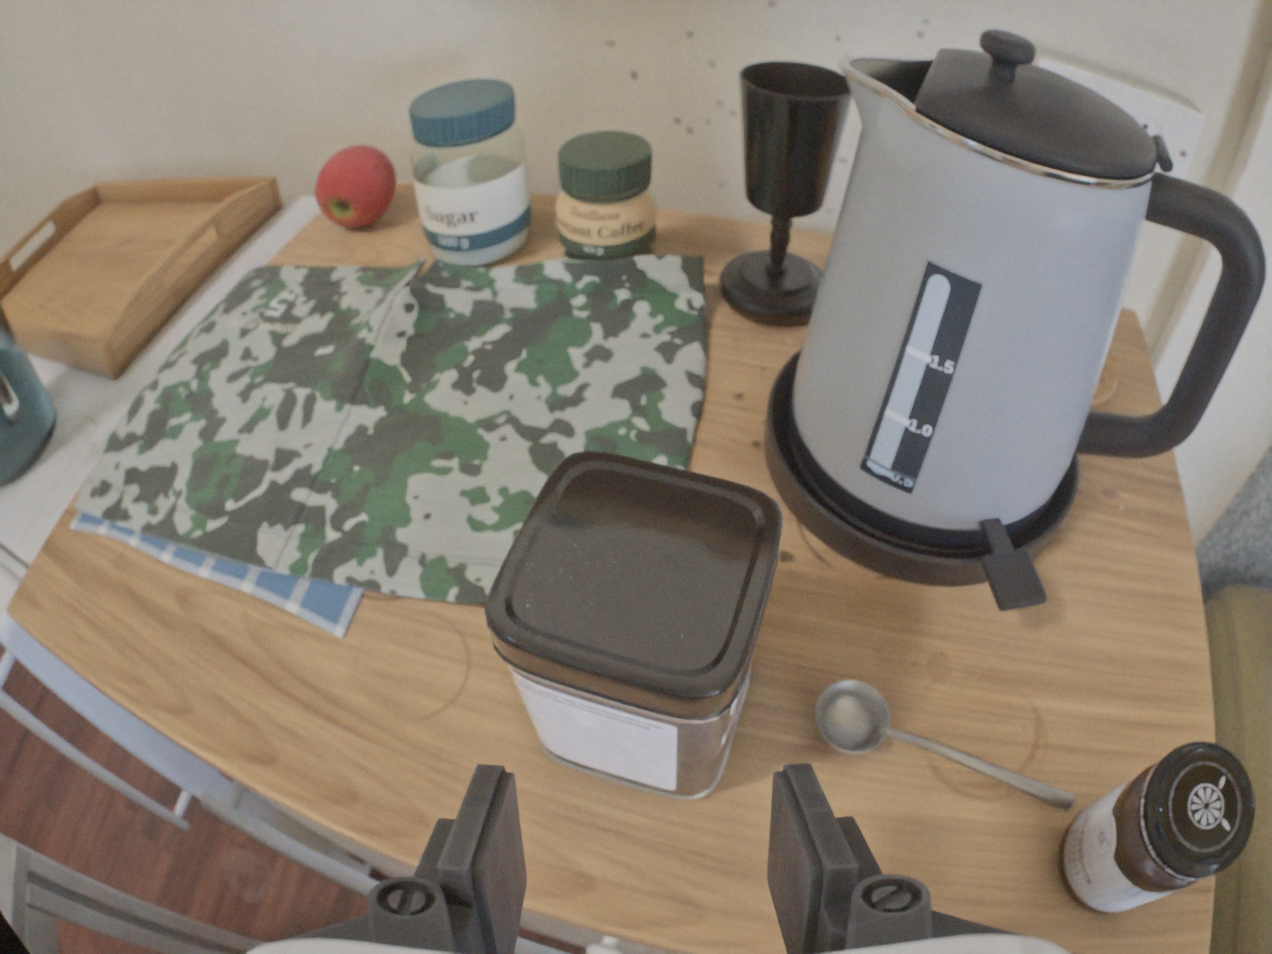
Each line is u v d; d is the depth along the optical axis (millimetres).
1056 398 301
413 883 96
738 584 232
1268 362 529
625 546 240
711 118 548
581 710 241
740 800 294
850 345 328
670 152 578
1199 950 227
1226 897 465
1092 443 360
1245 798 207
